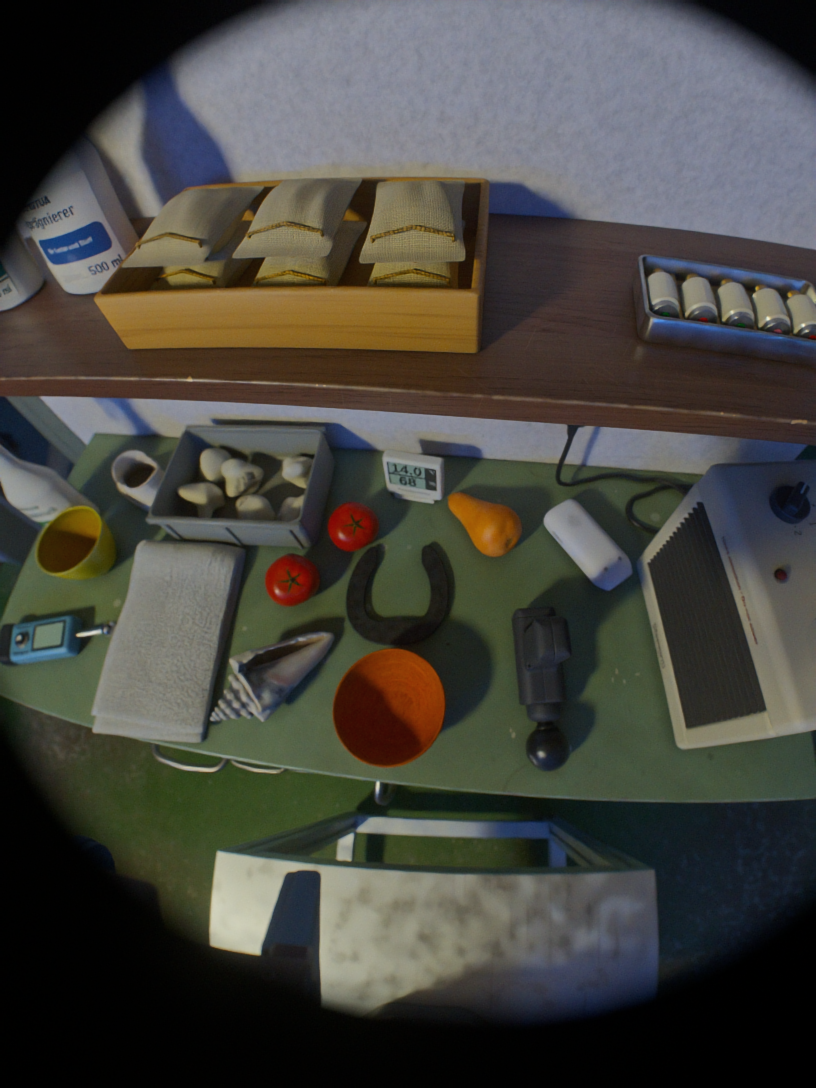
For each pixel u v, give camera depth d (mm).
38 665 530
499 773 491
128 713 489
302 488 672
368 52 292
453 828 1054
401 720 511
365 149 355
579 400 278
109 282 273
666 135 326
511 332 309
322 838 831
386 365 292
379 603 589
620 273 347
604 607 590
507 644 565
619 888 507
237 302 268
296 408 647
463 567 616
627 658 557
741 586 367
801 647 323
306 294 263
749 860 1106
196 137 344
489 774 490
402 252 266
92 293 340
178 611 557
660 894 1075
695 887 1079
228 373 288
